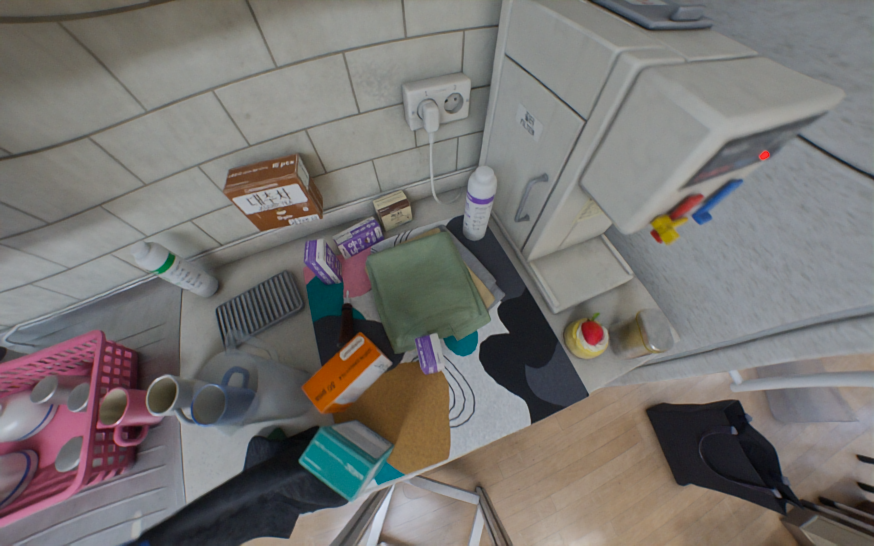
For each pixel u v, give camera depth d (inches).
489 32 15.09
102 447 14.04
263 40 11.49
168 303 21.72
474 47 15.66
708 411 32.72
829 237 10.23
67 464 13.24
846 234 9.72
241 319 20.69
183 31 9.82
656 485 40.19
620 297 21.18
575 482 41.40
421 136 20.35
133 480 15.30
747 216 13.41
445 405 17.74
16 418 15.48
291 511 14.46
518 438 45.01
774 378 15.12
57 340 20.03
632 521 37.96
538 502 40.31
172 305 21.63
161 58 10.23
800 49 9.25
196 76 11.49
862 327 10.05
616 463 42.34
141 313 21.29
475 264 21.20
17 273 15.14
